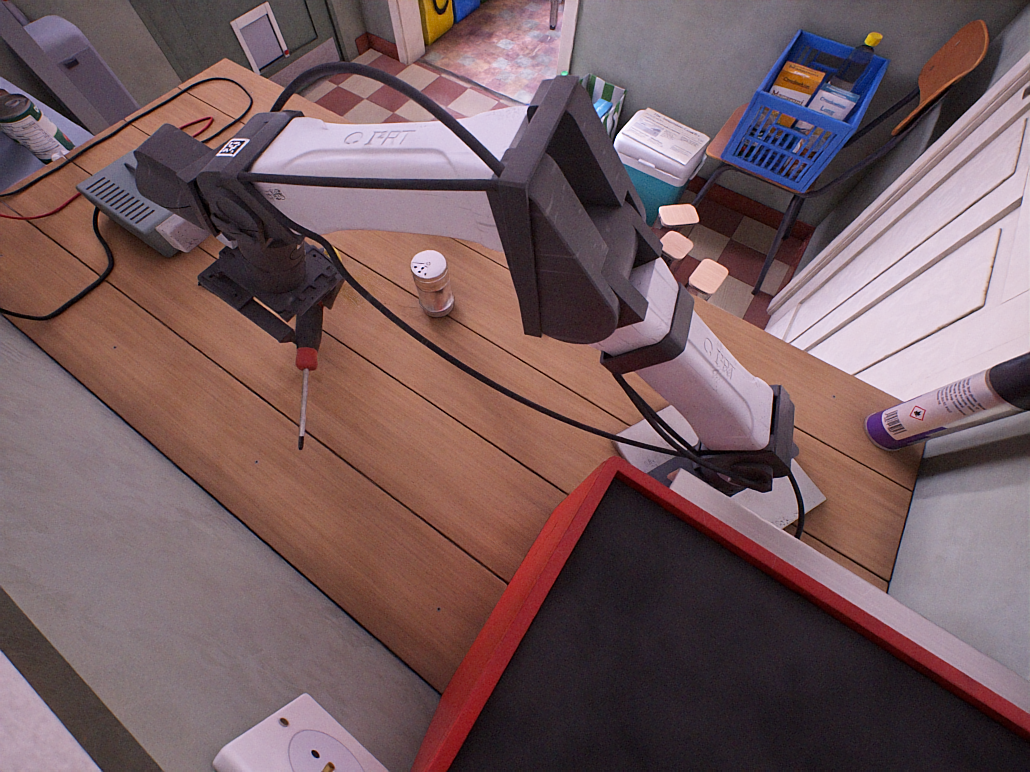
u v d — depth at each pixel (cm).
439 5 229.9
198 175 27.8
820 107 127.7
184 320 59.2
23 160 89.3
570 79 21.5
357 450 51.6
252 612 31.3
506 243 21.7
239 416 53.3
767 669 20.8
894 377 69.2
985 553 38.9
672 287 28.4
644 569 22.6
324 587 45.3
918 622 24.6
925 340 69.4
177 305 60.2
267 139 26.8
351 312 60.1
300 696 24.5
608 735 19.6
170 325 58.8
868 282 101.9
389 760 26.1
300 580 44.2
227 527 43.8
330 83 225.0
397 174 22.9
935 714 20.1
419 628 43.8
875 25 122.8
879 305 91.0
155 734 17.0
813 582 21.6
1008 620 34.3
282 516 48.3
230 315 59.6
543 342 58.4
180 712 18.8
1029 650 31.9
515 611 22.4
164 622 23.5
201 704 20.0
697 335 29.7
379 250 64.9
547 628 21.4
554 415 34.7
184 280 62.0
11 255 63.6
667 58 159.3
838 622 21.7
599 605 21.9
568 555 22.0
